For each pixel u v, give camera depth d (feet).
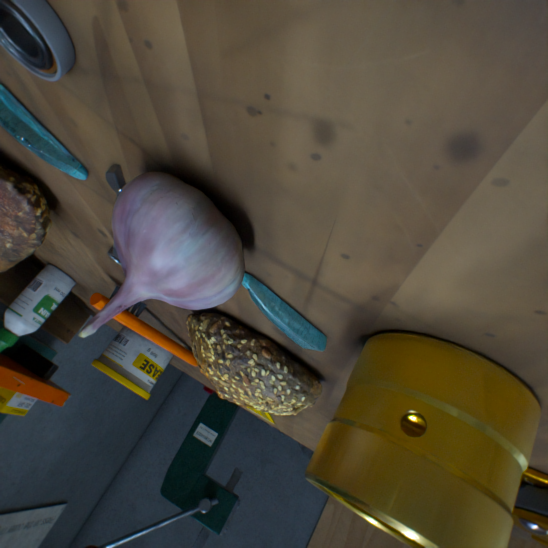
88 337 2.980
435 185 0.323
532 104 0.238
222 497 3.725
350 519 4.907
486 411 0.465
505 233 0.326
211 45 0.326
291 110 0.338
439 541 0.410
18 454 2.865
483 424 0.460
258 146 0.397
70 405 3.210
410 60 0.254
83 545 4.756
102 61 0.416
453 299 0.435
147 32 0.351
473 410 0.464
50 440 3.182
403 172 0.329
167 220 0.448
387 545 4.802
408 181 0.334
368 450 0.469
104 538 4.790
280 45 0.293
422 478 0.435
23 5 0.372
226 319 0.920
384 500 0.432
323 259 0.509
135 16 0.343
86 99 0.493
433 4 0.223
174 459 3.856
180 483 3.771
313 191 0.409
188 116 0.416
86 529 4.824
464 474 0.440
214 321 0.927
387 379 0.514
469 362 0.489
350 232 0.433
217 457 5.189
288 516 4.930
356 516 4.921
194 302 0.510
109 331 3.221
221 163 0.454
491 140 0.269
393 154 0.320
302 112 0.333
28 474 3.121
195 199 0.466
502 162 0.277
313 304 0.640
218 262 0.473
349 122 0.317
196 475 3.802
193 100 0.392
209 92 0.371
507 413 0.471
